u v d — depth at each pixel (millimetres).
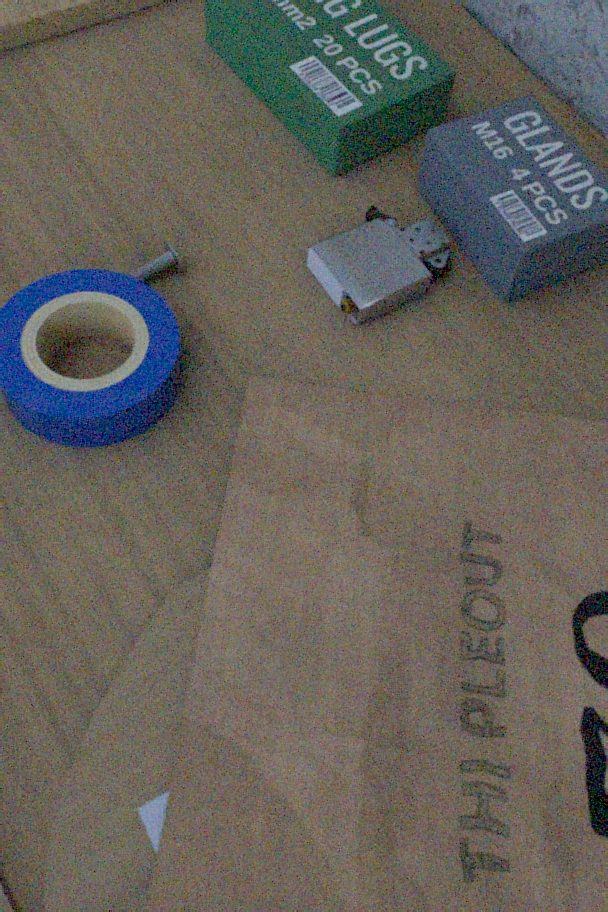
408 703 265
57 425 296
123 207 366
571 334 348
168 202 369
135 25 423
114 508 297
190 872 240
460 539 296
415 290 346
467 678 270
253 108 402
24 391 296
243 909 236
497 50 432
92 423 295
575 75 419
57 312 315
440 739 261
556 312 353
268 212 371
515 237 331
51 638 274
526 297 356
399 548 292
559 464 315
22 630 274
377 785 253
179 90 404
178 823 245
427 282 346
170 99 401
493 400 330
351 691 266
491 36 437
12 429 310
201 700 262
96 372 324
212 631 273
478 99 414
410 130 392
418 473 309
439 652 274
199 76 409
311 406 321
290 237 364
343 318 345
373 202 378
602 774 259
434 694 267
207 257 356
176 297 345
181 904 236
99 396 297
